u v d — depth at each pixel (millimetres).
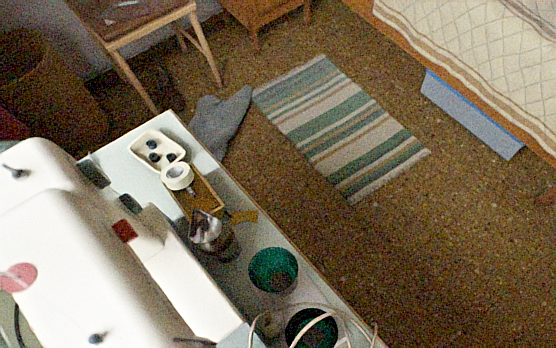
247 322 496
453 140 1598
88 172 365
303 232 1438
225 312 482
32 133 1414
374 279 1374
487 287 1366
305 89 1685
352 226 1449
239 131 1605
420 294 1355
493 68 1239
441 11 1261
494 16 1130
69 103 1349
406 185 1516
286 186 1510
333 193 1500
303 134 1595
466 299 1349
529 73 1160
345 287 1362
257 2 1518
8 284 284
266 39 1802
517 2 1138
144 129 690
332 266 1390
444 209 1478
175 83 1699
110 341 271
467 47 1260
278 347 552
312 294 579
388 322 1318
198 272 501
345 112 1640
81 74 1589
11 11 1241
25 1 1248
